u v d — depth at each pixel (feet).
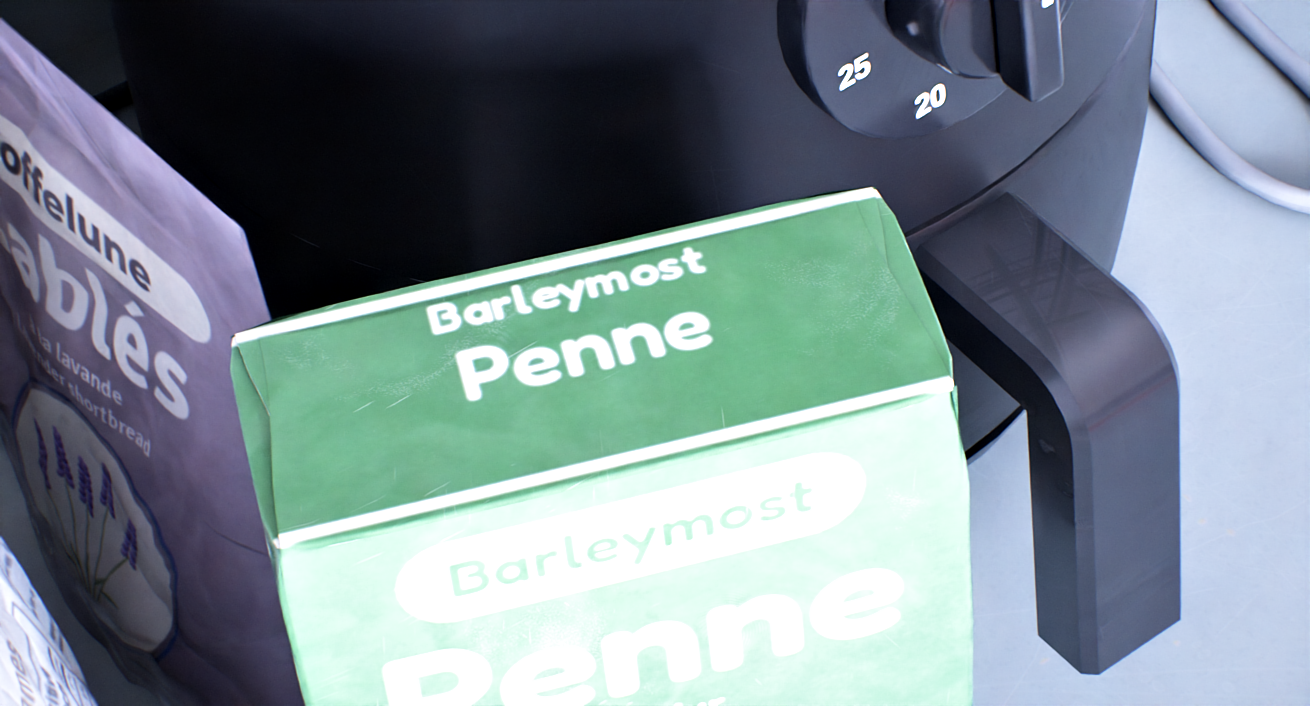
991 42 2.204
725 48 2.199
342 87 2.264
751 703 2.073
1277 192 2.872
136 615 2.461
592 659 2.006
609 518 1.923
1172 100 2.949
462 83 2.223
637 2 2.167
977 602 2.634
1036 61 2.182
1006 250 2.367
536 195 2.275
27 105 2.258
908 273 1.988
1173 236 2.870
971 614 2.068
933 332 1.957
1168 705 2.557
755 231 2.016
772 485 1.937
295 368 1.973
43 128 2.261
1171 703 2.558
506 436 1.927
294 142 2.327
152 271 2.214
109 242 2.244
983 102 2.310
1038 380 2.309
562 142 2.242
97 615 2.542
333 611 1.926
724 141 2.247
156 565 2.402
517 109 2.227
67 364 2.368
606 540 1.935
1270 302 2.814
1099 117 2.468
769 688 2.067
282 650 2.382
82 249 2.279
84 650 2.670
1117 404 2.313
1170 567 2.457
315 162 2.327
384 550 1.899
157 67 2.424
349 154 2.303
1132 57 2.500
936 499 1.982
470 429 1.932
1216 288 2.828
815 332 1.960
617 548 1.942
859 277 1.986
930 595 2.043
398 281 2.371
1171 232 2.874
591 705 2.036
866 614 2.040
